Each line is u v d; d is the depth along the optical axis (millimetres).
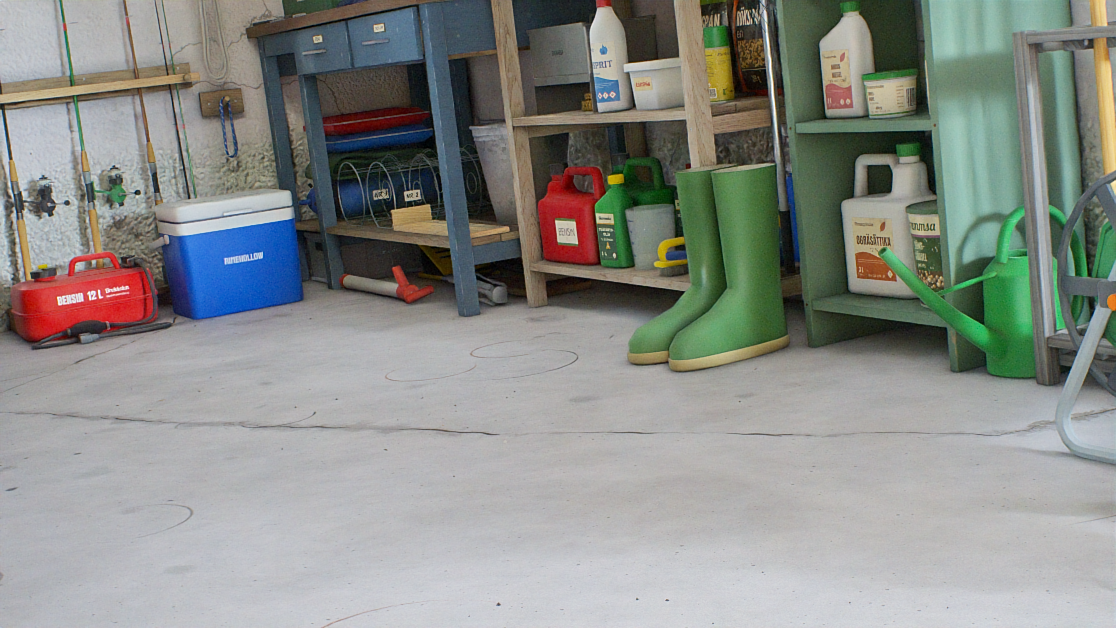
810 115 3265
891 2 3336
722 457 2557
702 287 3400
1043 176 2718
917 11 3373
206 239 4799
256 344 4229
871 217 3218
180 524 2546
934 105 2875
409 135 5273
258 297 4893
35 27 5039
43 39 5054
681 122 4243
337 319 4499
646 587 1994
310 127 5047
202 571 2281
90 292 4758
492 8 4181
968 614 1781
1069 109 3019
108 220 5197
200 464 2940
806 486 2344
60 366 4256
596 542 2198
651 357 3352
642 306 4102
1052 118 3001
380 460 2809
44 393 3874
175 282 4919
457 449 2822
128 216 5225
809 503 2260
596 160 4668
